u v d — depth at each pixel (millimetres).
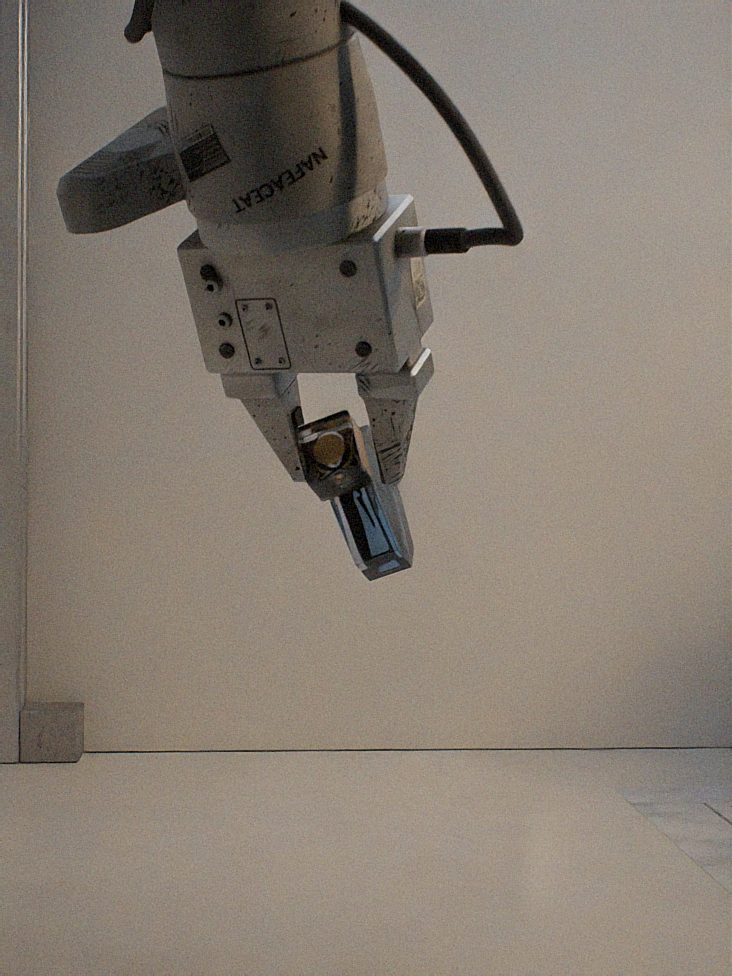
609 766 1030
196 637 1071
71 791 939
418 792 943
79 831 837
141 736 1069
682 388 1096
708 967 617
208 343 581
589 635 1093
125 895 714
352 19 513
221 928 664
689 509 1097
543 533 1089
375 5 1076
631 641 1095
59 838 821
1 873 750
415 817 876
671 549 1097
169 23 507
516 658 1089
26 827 846
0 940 645
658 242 1094
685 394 1096
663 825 860
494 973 608
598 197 1090
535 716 1090
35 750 1025
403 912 690
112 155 557
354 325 554
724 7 1096
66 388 1062
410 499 1082
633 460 1094
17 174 1019
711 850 804
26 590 1057
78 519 1064
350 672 1080
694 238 1096
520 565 1088
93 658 1065
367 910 693
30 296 1060
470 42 1082
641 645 1096
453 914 687
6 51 1017
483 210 1084
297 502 1075
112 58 1062
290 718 1077
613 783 974
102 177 539
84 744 1066
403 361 562
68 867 762
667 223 1094
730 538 1100
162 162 547
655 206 1093
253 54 502
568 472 1090
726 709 1101
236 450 1072
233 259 557
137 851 795
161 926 666
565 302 1089
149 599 1068
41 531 1062
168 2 502
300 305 558
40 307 1060
